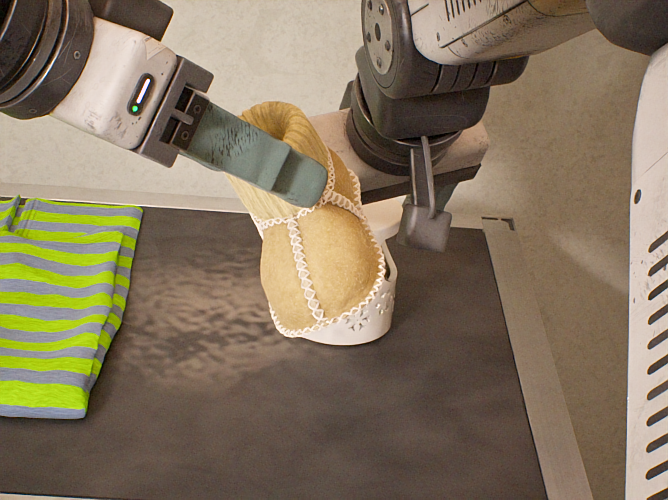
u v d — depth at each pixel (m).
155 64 0.619
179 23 1.213
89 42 0.625
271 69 1.230
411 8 0.723
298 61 1.226
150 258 1.125
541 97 1.237
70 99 0.625
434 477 0.888
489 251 1.184
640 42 0.415
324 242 0.730
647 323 0.377
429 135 0.817
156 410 0.932
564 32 0.645
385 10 0.744
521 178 1.271
